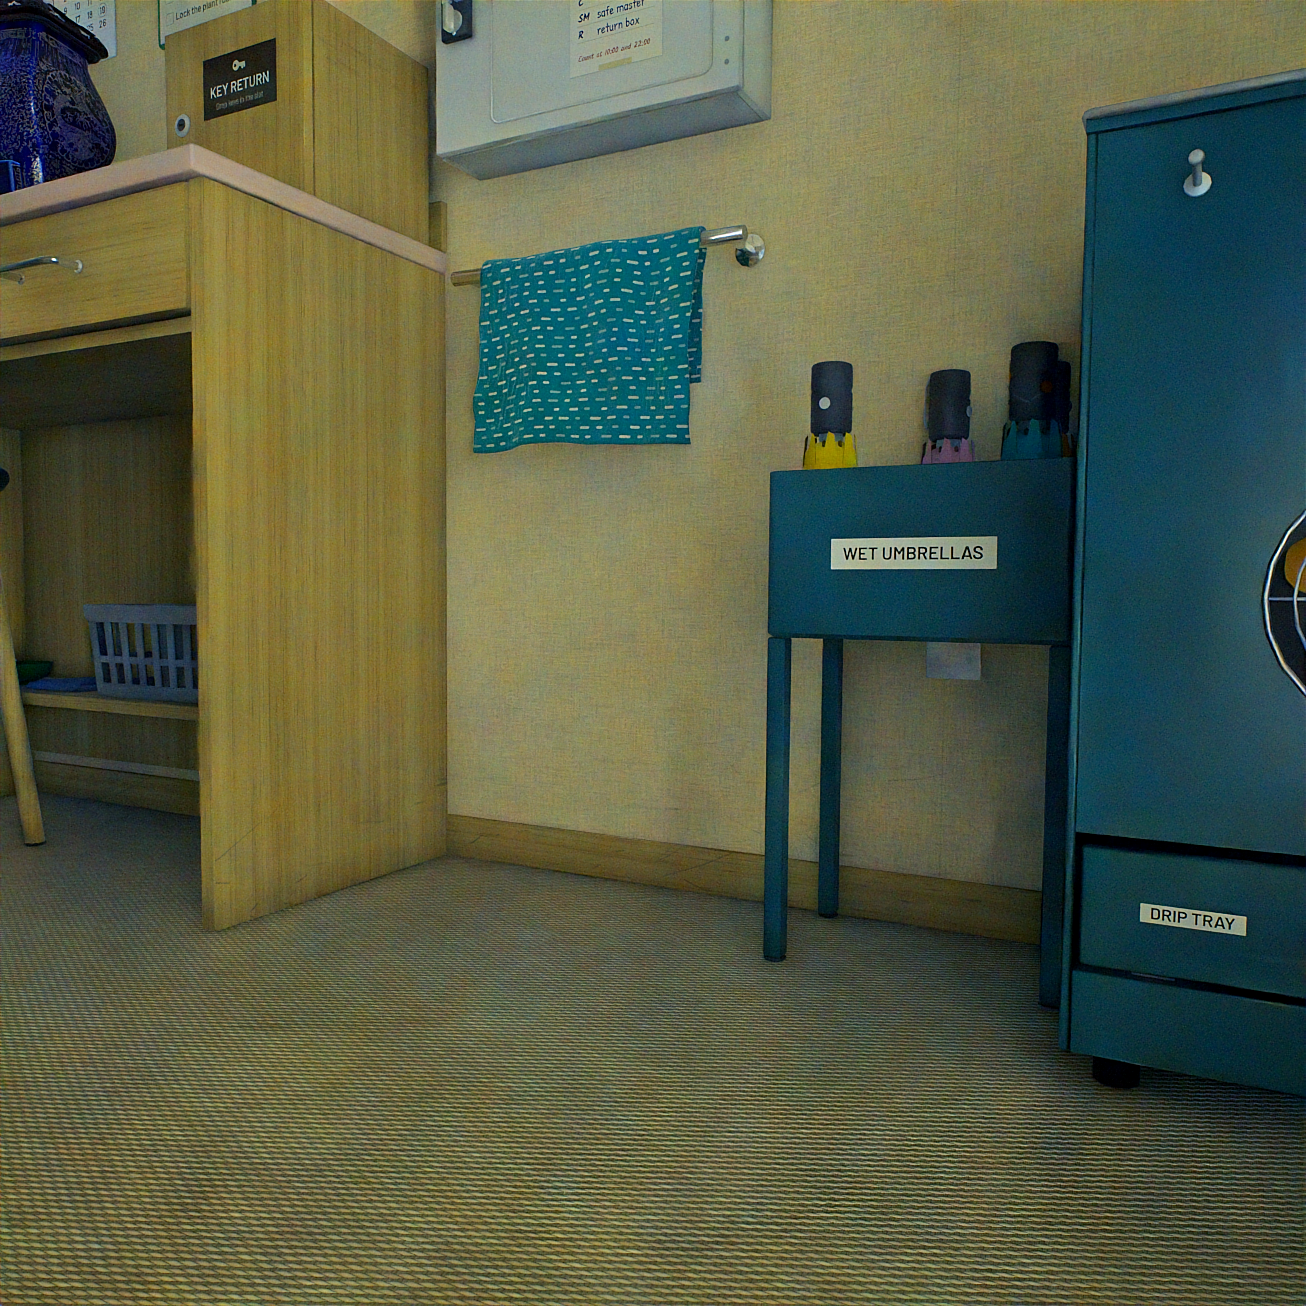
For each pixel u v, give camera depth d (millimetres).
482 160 1417
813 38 1261
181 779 1838
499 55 1350
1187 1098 830
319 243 1313
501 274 1386
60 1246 634
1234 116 758
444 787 1563
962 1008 1007
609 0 1273
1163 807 802
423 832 1525
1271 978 775
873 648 1265
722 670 1357
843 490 1067
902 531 1041
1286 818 765
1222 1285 606
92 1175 710
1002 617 1002
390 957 1134
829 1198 690
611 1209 676
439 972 1091
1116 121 788
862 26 1234
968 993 1044
